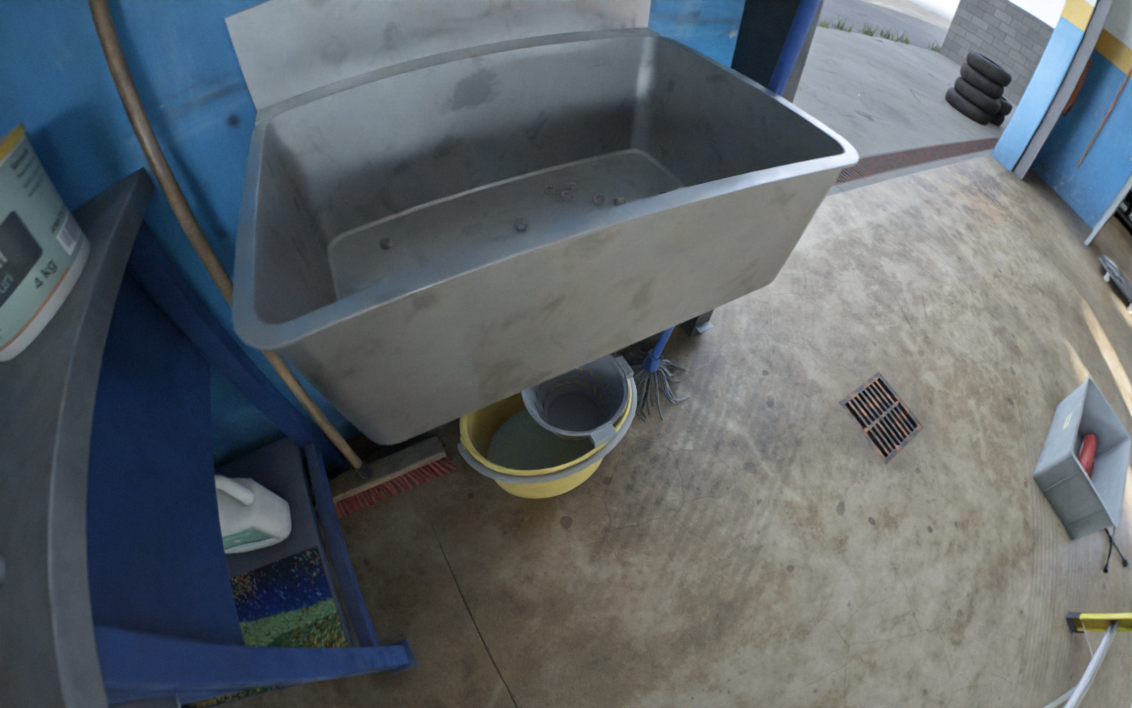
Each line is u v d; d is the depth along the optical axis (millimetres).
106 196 364
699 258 425
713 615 906
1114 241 2393
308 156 496
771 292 1484
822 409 1222
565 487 1027
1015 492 1035
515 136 634
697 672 831
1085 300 1688
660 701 795
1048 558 883
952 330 1435
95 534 243
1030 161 2406
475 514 1035
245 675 316
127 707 226
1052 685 626
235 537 681
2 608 103
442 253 588
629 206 316
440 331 326
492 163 652
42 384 207
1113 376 1342
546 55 552
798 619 889
